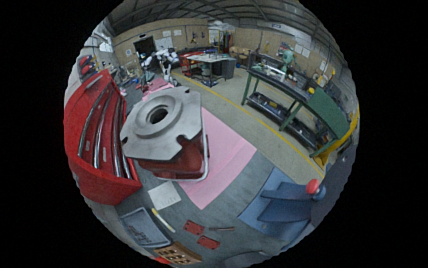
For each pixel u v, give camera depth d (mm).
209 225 203
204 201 275
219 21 5209
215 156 404
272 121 1649
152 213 210
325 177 57
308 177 790
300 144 1242
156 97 230
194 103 220
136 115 185
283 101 2111
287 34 2612
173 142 154
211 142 452
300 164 997
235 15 3541
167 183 317
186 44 3640
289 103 2066
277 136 1418
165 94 233
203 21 3053
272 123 1615
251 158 389
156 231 143
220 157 400
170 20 2118
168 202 260
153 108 224
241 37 3051
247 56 3189
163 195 278
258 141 1388
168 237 129
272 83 1141
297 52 1707
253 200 255
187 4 2181
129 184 214
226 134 478
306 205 68
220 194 296
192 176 257
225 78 2627
